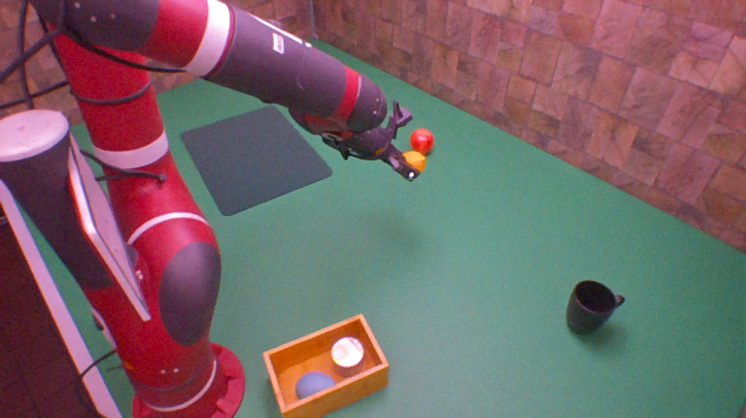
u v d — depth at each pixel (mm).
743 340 941
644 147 1183
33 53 419
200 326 658
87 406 770
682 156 1122
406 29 1614
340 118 666
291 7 1903
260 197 1267
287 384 869
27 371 1739
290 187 1297
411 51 1648
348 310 1002
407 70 1712
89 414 1621
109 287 571
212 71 514
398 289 1043
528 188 1297
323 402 799
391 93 1688
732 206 1088
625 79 1136
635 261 1100
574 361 911
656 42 1043
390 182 1317
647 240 1150
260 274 1075
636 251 1123
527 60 1317
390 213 1224
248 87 550
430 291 1038
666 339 945
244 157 1401
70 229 497
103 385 878
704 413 831
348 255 1117
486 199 1264
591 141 1289
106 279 562
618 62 1129
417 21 1558
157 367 667
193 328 649
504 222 1198
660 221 1199
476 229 1180
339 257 1113
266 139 1470
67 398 1663
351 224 1194
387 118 1564
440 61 1568
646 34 1051
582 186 1303
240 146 1442
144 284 616
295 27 1968
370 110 689
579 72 1218
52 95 1450
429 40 1559
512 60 1354
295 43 571
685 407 840
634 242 1145
